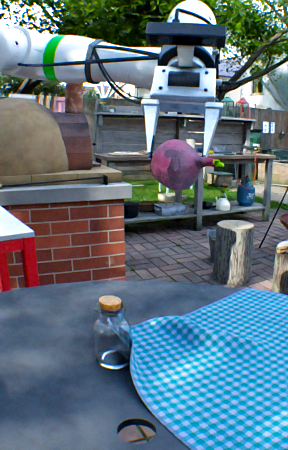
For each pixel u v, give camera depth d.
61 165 2.054
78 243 1.961
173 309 0.641
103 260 2.049
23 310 0.574
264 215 4.842
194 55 0.605
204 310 0.637
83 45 0.798
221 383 0.423
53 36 0.820
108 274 2.075
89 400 0.369
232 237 2.750
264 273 3.019
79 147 2.152
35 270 0.968
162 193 6.730
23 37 0.733
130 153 3.814
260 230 4.392
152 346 0.510
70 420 0.325
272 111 9.837
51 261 1.889
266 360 0.476
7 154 1.800
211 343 0.513
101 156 3.785
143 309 0.634
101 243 2.032
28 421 0.305
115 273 2.097
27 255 0.947
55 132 2.054
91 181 2.051
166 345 0.516
